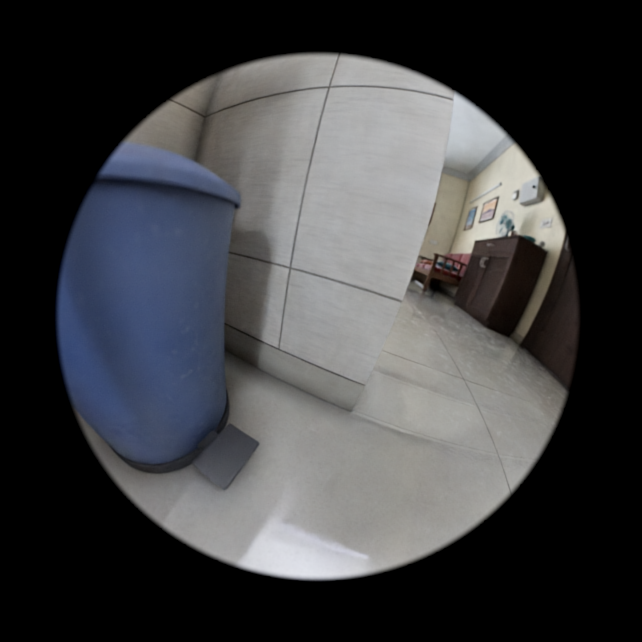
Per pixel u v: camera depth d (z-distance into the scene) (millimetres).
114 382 83
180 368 129
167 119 171
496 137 1298
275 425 267
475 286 1597
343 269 246
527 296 1062
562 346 641
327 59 132
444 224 3299
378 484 201
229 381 326
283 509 156
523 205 1152
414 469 224
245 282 317
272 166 228
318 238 244
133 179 53
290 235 257
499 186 1646
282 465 210
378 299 241
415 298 1639
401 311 1073
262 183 243
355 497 182
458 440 279
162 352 109
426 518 149
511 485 165
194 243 106
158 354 106
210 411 190
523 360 778
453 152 2186
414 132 151
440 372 512
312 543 123
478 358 670
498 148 1458
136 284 79
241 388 319
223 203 121
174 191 76
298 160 213
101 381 76
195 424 165
